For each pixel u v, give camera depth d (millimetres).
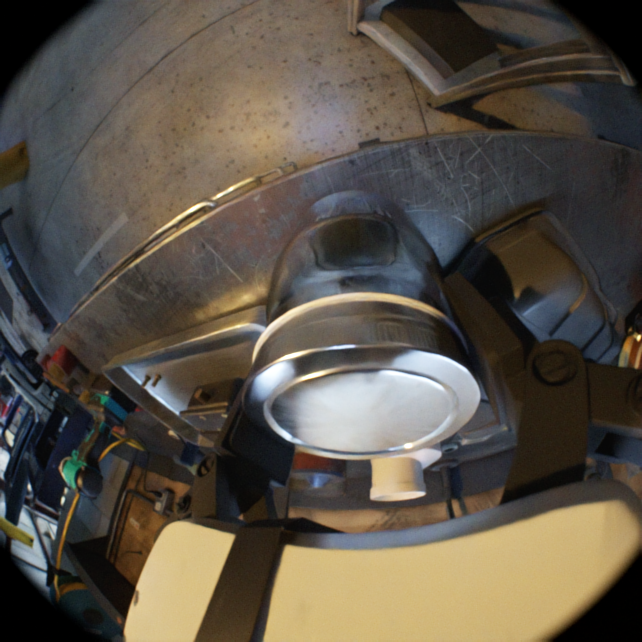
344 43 501
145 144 765
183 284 207
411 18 281
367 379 53
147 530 555
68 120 516
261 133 785
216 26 404
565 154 90
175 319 239
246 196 153
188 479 735
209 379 304
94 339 296
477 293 52
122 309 238
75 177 798
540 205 124
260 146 824
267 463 75
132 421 573
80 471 204
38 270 1302
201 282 204
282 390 59
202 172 894
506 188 125
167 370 307
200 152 829
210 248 181
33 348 2810
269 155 850
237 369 280
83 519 587
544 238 129
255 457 72
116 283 211
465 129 676
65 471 192
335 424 70
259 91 658
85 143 669
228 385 248
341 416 66
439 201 142
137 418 531
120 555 429
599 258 133
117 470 879
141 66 462
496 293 148
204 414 230
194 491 56
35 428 1991
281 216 161
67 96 389
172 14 283
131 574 360
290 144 817
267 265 188
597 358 155
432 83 492
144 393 355
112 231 1081
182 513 55
